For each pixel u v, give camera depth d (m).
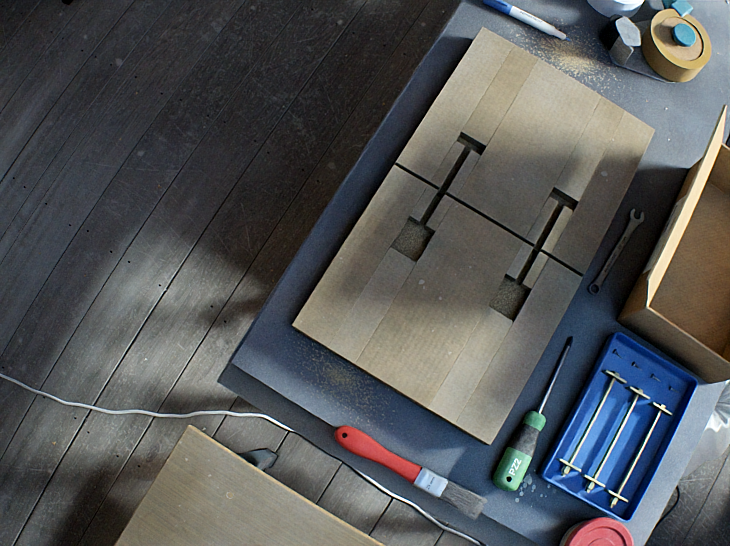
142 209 1.835
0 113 1.900
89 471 1.693
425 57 1.057
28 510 1.667
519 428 0.945
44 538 1.652
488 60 1.016
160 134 1.878
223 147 1.871
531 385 0.957
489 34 1.026
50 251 1.810
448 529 1.665
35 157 1.866
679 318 0.972
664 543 1.656
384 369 0.924
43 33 1.951
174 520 0.894
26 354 1.753
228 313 1.780
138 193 1.844
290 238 1.820
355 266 0.952
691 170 1.004
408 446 0.940
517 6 1.079
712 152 0.866
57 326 1.769
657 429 0.940
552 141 0.990
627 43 1.004
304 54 1.928
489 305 0.961
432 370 0.924
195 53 1.929
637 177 1.021
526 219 0.966
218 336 1.768
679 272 0.986
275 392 0.992
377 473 0.969
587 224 0.965
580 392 0.955
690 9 1.026
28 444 1.704
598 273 0.990
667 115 1.043
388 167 1.020
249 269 1.803
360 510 1.682
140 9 1.963
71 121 1.888
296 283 0.985
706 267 0.988
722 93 1.054
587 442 0.937
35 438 1.708
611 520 0.858
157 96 1.902
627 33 1.008
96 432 1.714
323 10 1.959
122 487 1.687
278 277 1.800
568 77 1.012
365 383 0.958
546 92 1.006
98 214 1.832
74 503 1.675
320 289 0.945
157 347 1.761
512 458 0.908
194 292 1.790
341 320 0.937
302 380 0.958
